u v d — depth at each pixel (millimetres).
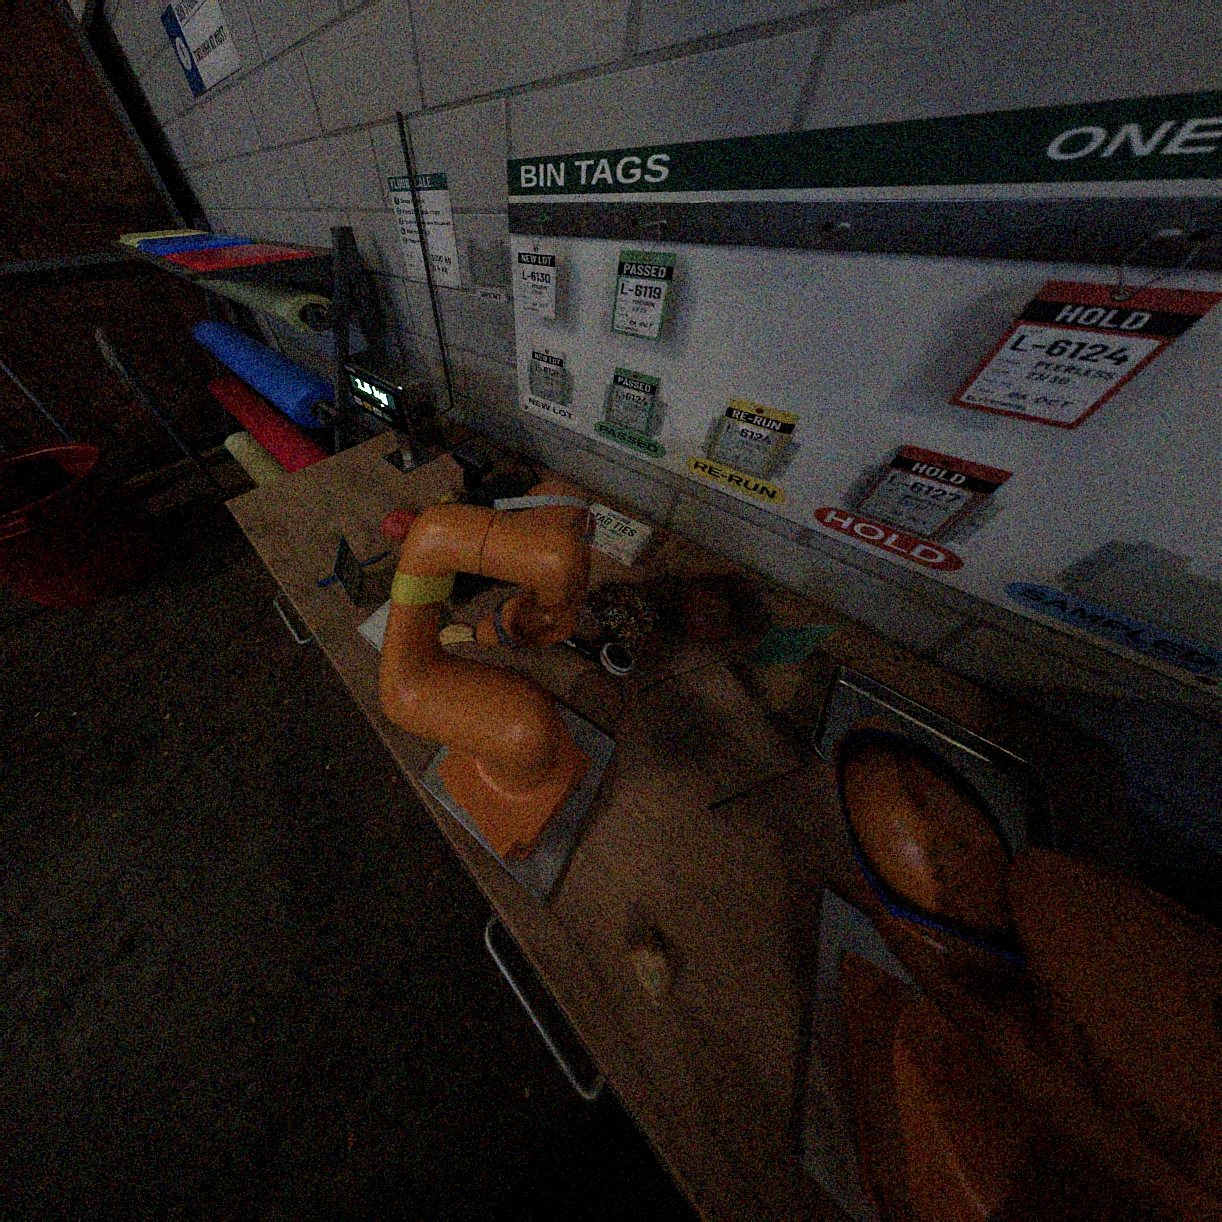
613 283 657
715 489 728
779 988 374
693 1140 317
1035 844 438
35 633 1526
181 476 2351
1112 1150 167
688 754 527
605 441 862
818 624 670
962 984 219
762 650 588
